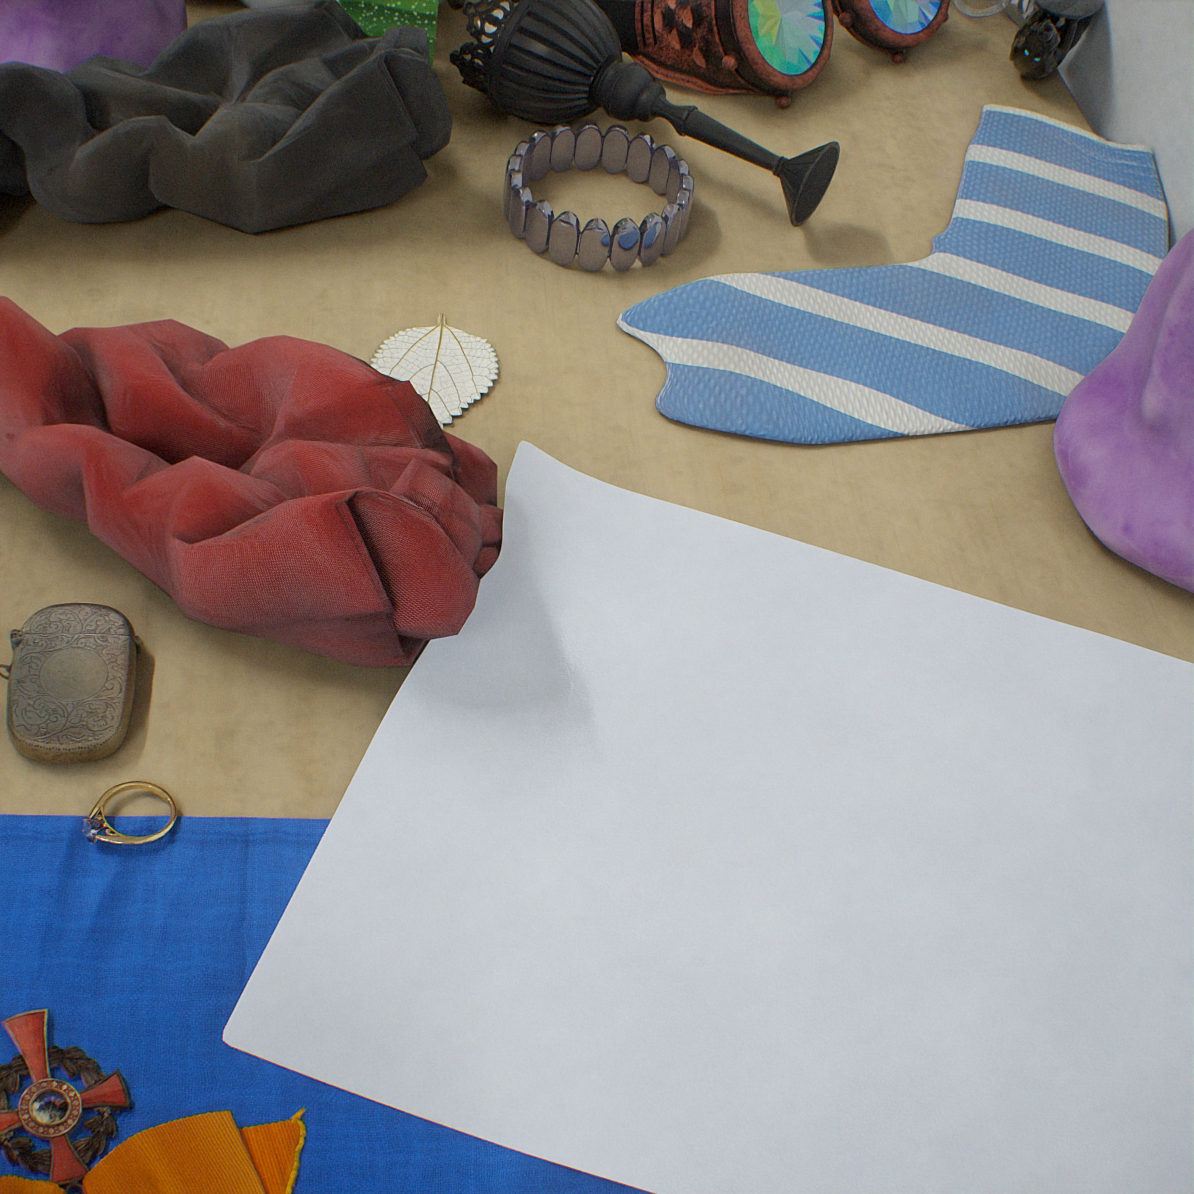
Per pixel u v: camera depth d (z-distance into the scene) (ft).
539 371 1.762
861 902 1.359
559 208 1.969
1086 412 1.698
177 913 1.274
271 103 1.829
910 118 2.226
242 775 1.373
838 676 1.526
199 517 1.387
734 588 1.584
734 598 1.575
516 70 1.977
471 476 1.501
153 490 1.390
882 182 2.103
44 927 1.248
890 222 2.042
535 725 1.445
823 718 1.491
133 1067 1.180
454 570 1.360
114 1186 1.084
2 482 1.561
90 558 1.511
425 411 1.417
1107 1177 1.211
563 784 1.404
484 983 1.267
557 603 1.535
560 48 1.961
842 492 1.696
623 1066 1.231
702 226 1.981
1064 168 2.168
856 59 2.320
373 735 1.419
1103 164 2.188
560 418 1.717
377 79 1.763
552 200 1.979
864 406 1.772
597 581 1.565
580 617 1.534
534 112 2.027
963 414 1.789
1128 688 1.558
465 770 1.403
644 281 1.892
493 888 1.326
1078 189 2.137
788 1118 1.220
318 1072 1.198
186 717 1.405
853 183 2.091
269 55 1.830
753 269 1.935
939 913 1.360
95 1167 1.095
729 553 1.614
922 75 2.316
